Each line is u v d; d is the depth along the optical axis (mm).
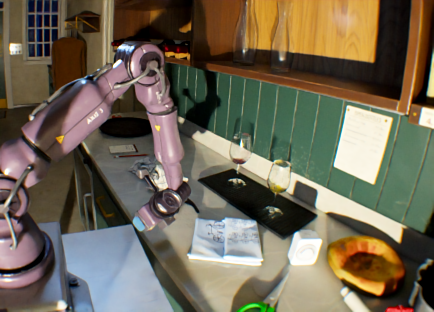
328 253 630
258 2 1071
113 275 572
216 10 1053
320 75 785
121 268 597
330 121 833
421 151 576
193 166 1221
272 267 623
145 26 1964
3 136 3809
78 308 429
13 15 5015
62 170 2962
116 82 423
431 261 449
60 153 377
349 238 649
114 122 1795
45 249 391
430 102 417
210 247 694
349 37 751
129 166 1193
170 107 494
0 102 5261
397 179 635
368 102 490
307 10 875
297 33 924
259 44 1093
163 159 528
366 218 710
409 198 600
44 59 5625
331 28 803
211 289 561
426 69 453
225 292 551
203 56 1066
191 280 589
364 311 424
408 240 586
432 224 535
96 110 399
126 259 629
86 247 658
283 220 812
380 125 681
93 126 403
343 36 769
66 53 3650
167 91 480
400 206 622
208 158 1310
